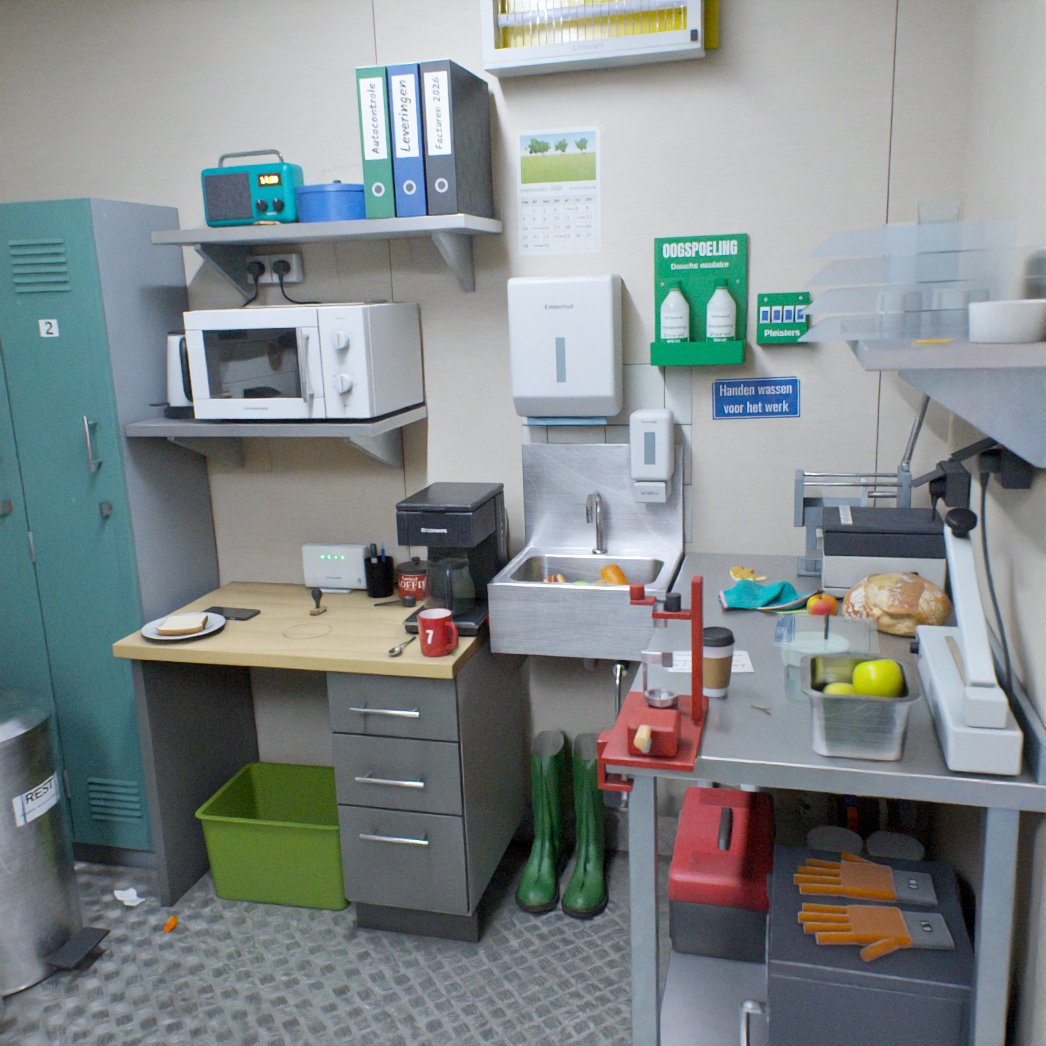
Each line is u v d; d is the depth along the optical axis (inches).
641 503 102.79
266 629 100.03
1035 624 58.88
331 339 91.34
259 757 122.84
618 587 91.15
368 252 105.02
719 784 108.29
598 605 91.88
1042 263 59.40
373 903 98.34
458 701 91.01
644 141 95.64
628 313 99.59
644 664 65.06
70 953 95.45
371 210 91.35
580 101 96.31
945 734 56.27
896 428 95.62
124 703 107.14
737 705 65.22
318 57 101.81
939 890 70.47
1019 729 54.28
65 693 108.84
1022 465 59.47
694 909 81.79
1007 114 71.16
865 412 96.00
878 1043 63.26
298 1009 90.21
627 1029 86.21
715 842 86.22
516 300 96.70
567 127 97.15
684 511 102.45
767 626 79.82
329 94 102.36
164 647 96.14
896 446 95.98
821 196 92.79
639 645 91.73
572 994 90.65
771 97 92.02
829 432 97.25
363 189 94.93
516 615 94.19
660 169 95.83
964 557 62.84
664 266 97.24
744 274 95.55
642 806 60.96
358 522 112.32
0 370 101.72
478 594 101.61
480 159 95.29
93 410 100.02
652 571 100.70
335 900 103.72
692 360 95.35
